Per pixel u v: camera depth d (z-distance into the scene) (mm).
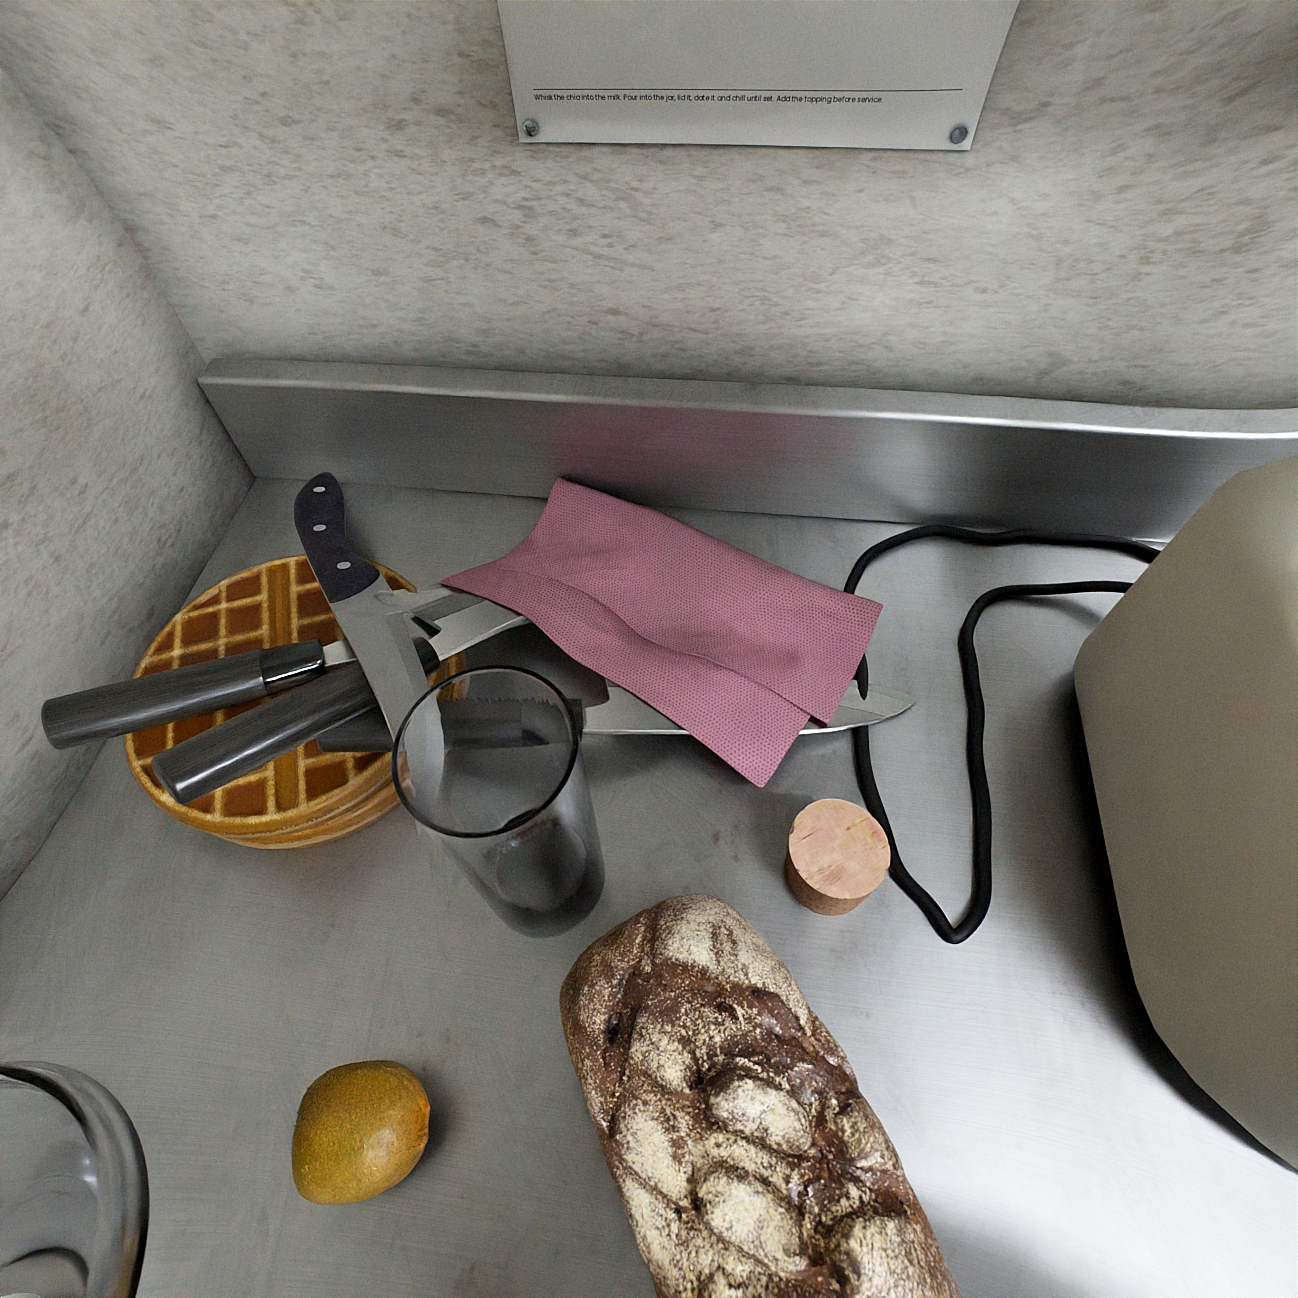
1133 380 433
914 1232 230
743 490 503
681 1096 246
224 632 437
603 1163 316
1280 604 275
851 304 422
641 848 392
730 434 467
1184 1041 305
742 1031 257
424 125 376
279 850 401
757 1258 221
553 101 358
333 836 395
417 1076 338
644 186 386
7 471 390
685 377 477
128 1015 359
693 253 412
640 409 461
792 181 374
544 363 484
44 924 386
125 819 415
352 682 369
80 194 424
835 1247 218
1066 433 431
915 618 465
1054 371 436
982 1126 317
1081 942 355
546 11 329
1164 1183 309
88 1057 351
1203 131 339
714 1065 250
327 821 387
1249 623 282
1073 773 404
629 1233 303
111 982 367
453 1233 306
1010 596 471
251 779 384
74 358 422
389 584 456
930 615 466
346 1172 287
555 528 505
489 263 434
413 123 376
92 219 430
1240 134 341
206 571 516
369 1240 307
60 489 419
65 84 395
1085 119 337
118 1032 355
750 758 397
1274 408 437
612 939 291
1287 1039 267
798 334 442
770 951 277
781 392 455
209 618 445
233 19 356
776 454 474
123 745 442
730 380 474
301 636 436
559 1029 347
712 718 407
